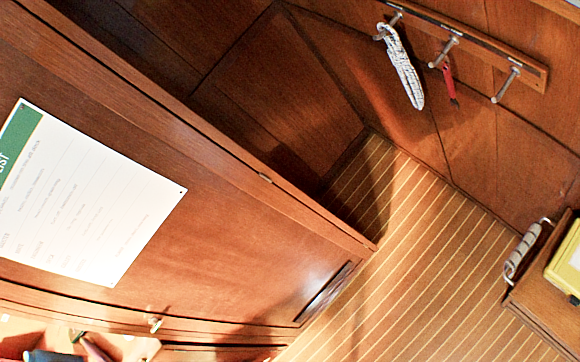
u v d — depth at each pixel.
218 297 1.078
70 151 0.570
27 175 0.535
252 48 1.249
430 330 1.489
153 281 0.869
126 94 0.582
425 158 1.623
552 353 1.185
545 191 0.888
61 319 0.731
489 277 1.451
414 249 1.656
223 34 1.151
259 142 1.515
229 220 0.922
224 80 1.253
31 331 1.229
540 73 0.513
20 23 0.409
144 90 0.599
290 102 1.499
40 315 0.686
